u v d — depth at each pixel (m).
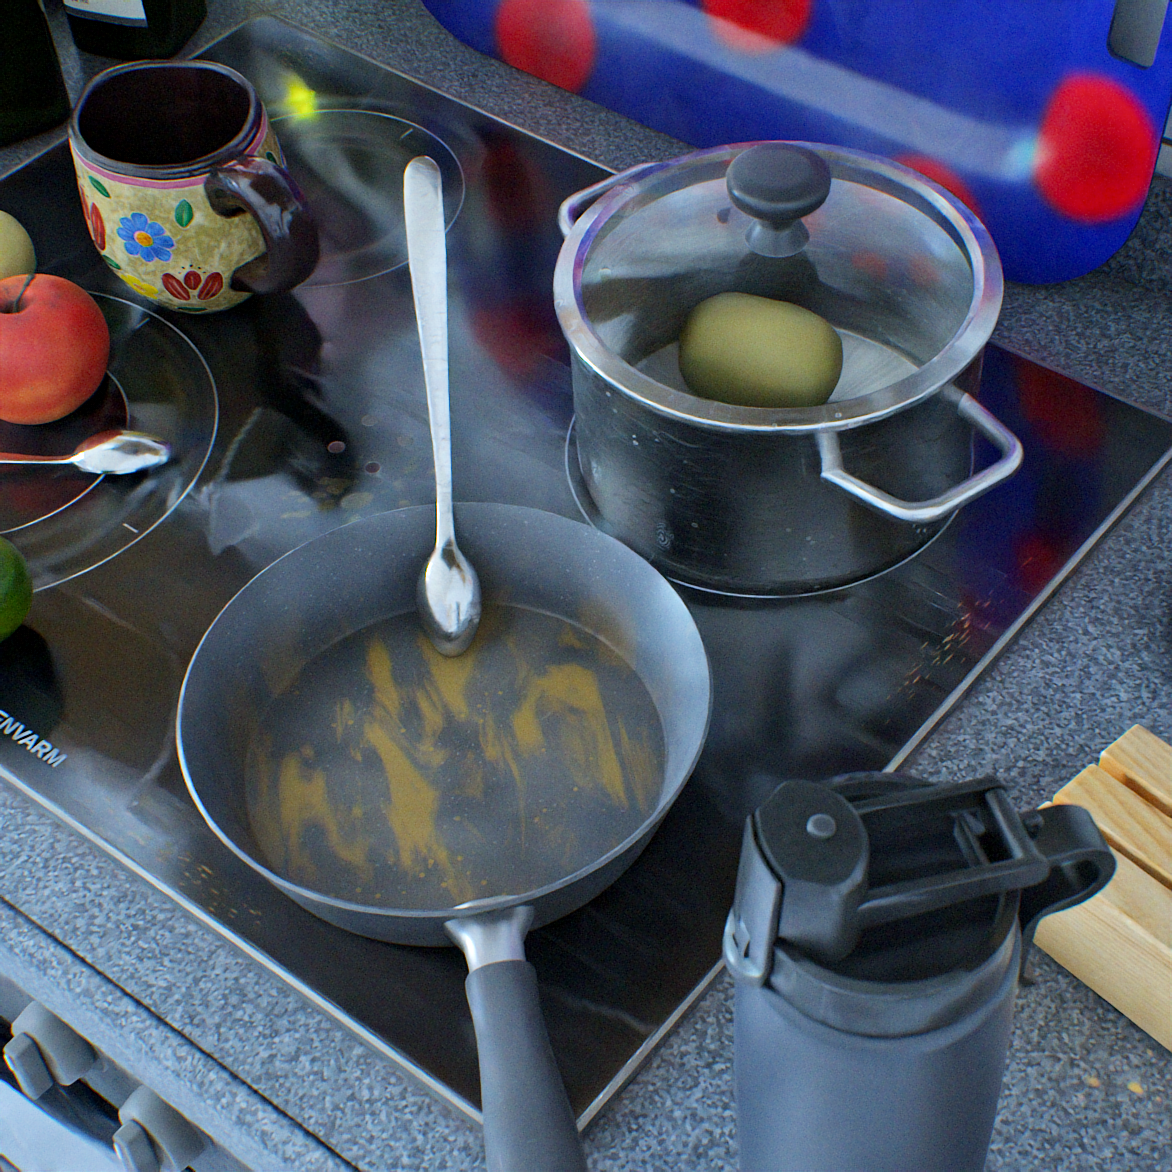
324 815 0.808
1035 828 0.527
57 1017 0.874
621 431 0.849
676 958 0.765
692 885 0.786
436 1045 0.745
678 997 0.754
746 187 0.819
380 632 0.869
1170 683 0.847
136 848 0.808
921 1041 0.517
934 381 0.815
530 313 1.009
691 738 0.789
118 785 0.828
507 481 0.933
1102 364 0.974
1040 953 0.766
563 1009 0.753
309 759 0.827
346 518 0.922
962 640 0.860
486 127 1.110
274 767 0.825
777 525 0.848
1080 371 0.972
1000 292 0.849
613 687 0.845
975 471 0.925
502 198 1.069
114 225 0.957
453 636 0.852
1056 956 0.760
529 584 0.870
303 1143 0.728
